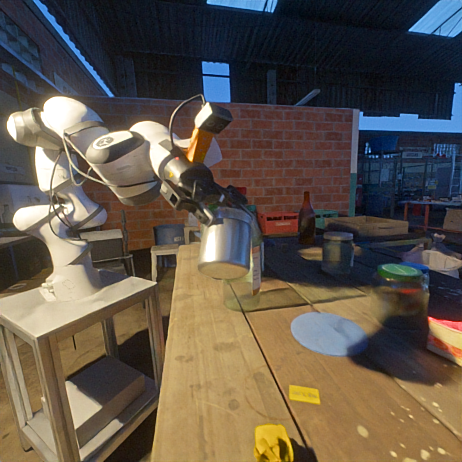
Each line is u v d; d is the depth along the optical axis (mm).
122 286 888
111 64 7540
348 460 212
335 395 280
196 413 261
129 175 434
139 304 2016
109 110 3041
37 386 1175
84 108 531
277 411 261
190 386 298
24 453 870
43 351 599
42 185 715
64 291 776
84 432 771
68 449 670
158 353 938
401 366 321
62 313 697
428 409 261
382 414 255
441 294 529
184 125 3263
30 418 869
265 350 362
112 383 922
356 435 234
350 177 3949
